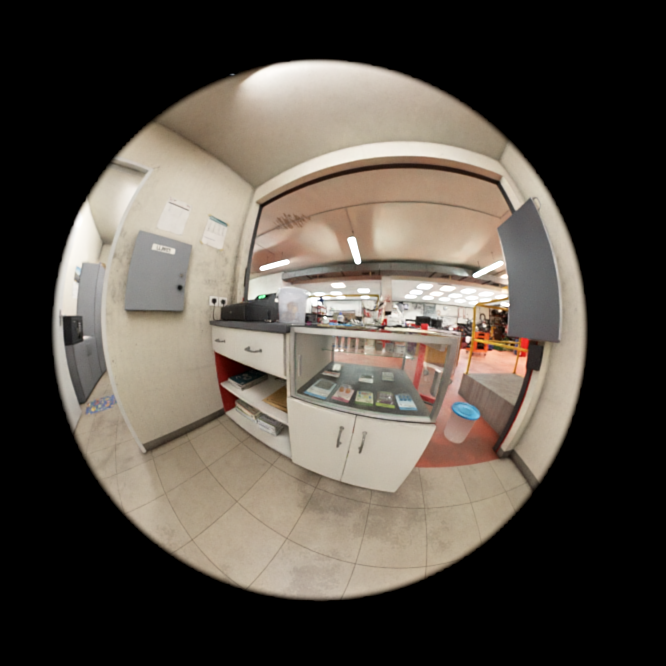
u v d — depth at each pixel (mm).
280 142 454
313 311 9022
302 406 500
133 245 237
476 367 1966
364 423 398
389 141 367
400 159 416
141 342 389
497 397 528
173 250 473
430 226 1830
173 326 602
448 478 307
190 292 699
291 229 2687
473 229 1283
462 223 1320
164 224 375
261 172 751
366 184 1313
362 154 490
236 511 226
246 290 1111
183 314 668
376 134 336
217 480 357
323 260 4509
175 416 539
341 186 1427
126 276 252
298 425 519
